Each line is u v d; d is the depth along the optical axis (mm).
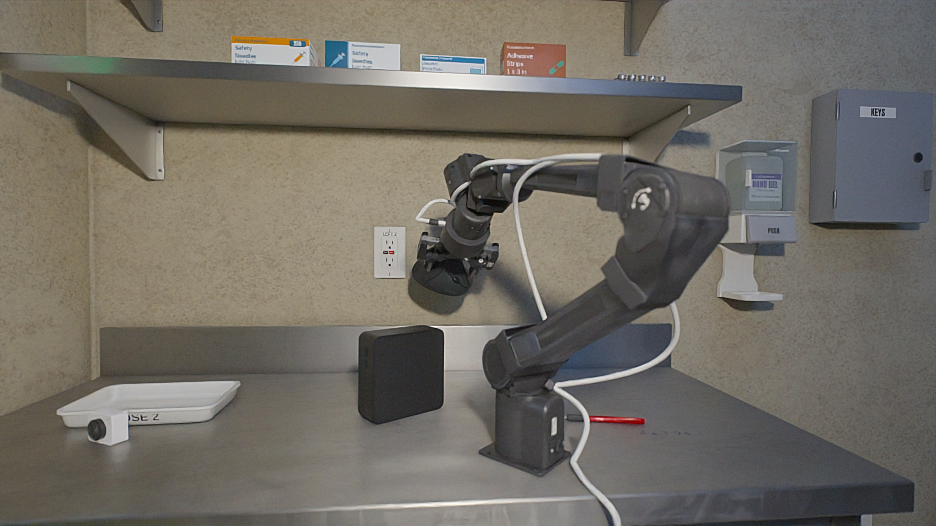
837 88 1098
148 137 924
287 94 775
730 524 552
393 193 1005
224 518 456
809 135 1094
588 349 1027
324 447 607
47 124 837
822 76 1093
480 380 924
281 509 463
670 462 572
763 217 973
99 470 540
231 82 721
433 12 1002
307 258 992
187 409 675
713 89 785
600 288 443
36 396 816
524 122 934
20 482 511
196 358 947
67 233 885
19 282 780
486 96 777
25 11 789
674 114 858
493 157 1024
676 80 1059
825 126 1055
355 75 728
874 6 1101
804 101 1091
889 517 1145
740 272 1074
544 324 514
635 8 1017
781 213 991
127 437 624
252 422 692
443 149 1013
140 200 956
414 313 1017
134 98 803
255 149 975
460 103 816
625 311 424
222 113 889
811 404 1115
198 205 967
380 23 992
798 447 619
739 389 1096
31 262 804
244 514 458
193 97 795
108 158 948
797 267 1101
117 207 952
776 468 559
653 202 374
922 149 1047
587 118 902
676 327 517
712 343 1086
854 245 1114
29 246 800
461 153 1017
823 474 545
